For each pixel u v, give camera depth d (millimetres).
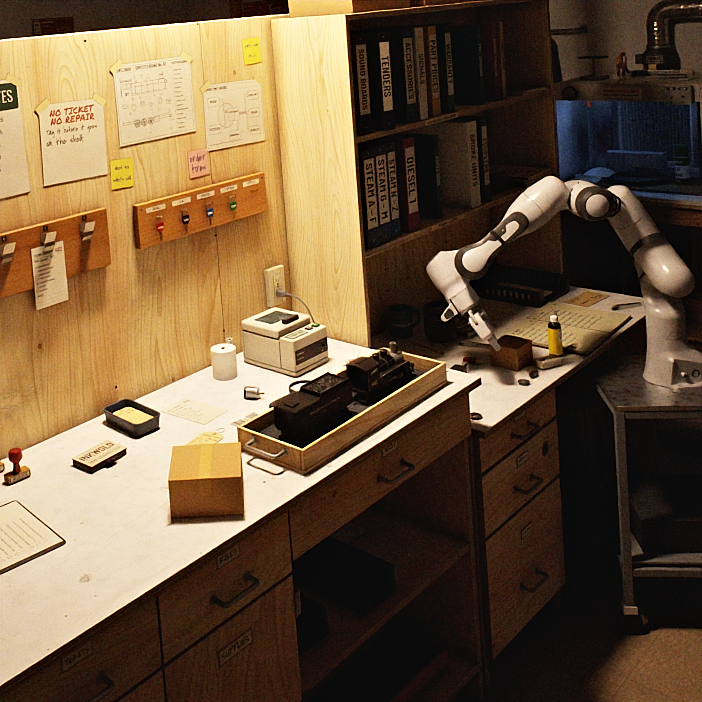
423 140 3067
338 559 2414
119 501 1965
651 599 2879
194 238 2639
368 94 2744
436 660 2473
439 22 3529
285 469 2043
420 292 3427
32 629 1571
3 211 2209
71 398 2342
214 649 1799
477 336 3139
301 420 2108
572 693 2525
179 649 1736
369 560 2344
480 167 3217
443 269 2821
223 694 1815
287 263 2915
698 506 2801
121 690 1640
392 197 2838
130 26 6973
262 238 2836
